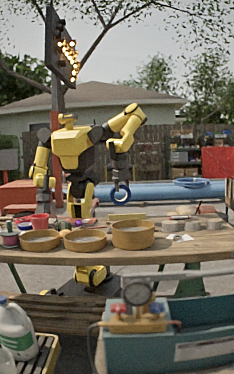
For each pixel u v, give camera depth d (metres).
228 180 4.230
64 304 1.699
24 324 0.972
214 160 3.937
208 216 1.762
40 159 1.962
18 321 0.991
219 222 1.484
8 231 1.346
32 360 0.970
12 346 0.936
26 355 0.955
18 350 0.940
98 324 0.715
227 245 1.241
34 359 0.979
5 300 0.991
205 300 0.869
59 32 2.939
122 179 1.621
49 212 1.657
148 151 8.186
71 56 3.722
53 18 2.848
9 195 3.516
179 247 1.271
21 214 3.130
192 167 8.639
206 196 5.798
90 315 1.582
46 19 2.804
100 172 8.801
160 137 8.564
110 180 8.820
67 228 1.545
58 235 1.412
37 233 1.456
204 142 7.876
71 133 1.849
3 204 3.537
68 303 1.702
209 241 1.316
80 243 1.252
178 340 0.682
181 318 0.882
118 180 1.605
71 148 1.860
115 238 1.303
